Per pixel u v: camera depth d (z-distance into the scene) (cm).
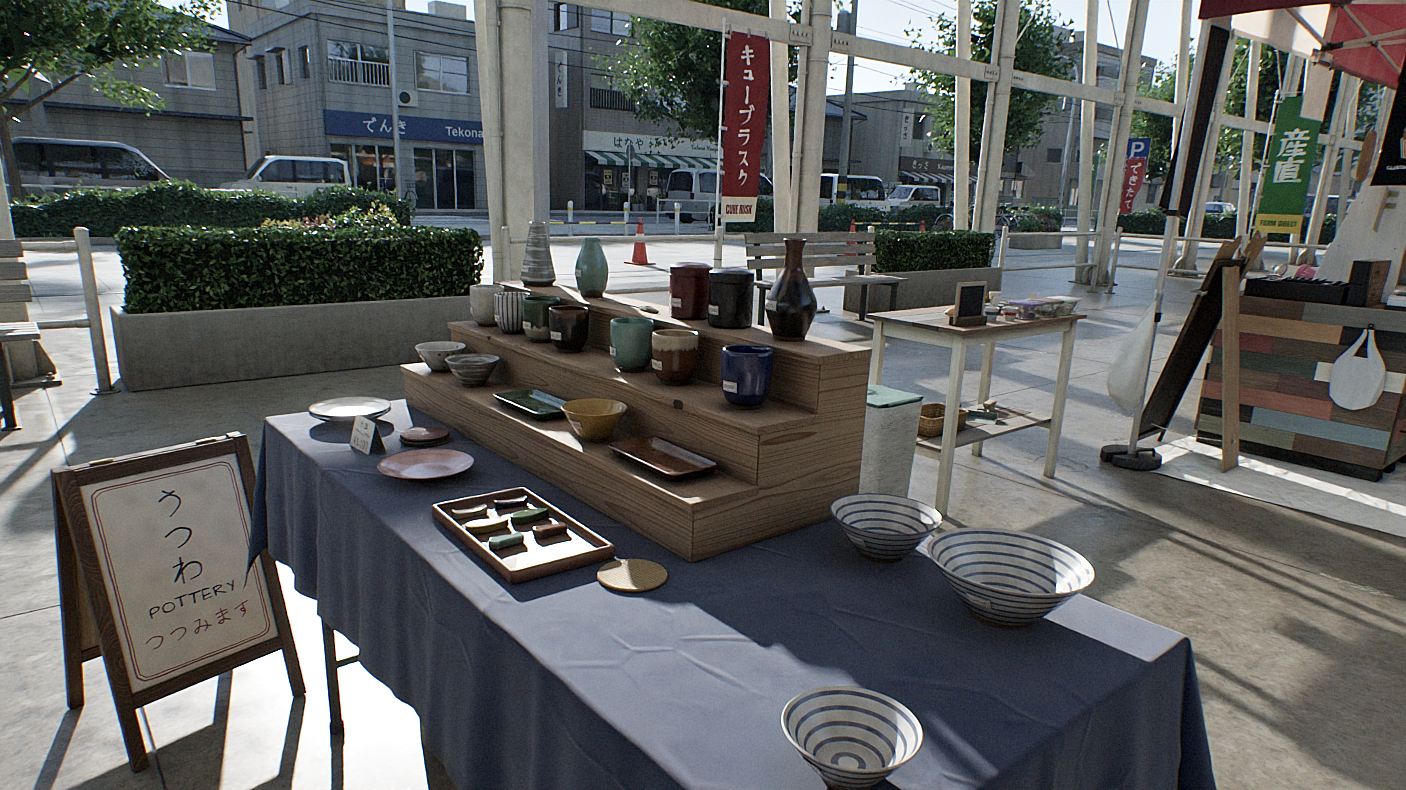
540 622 94.8
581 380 147.2
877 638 93.8
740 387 118.9
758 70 699.7
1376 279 381.6
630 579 104.8
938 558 101.0
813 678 85.6
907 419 302.7
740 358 117.8
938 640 93.8
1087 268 1240.8
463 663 100.6
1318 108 454.1
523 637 91.5
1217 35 364.7
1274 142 975.7
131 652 170.9
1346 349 380.1
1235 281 383.6
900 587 106.2
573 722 82.1
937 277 900.3
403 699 120.9
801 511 122.7
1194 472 385.0
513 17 598.4
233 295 487.5
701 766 71.9
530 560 108.6
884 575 109.4
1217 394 423.3
